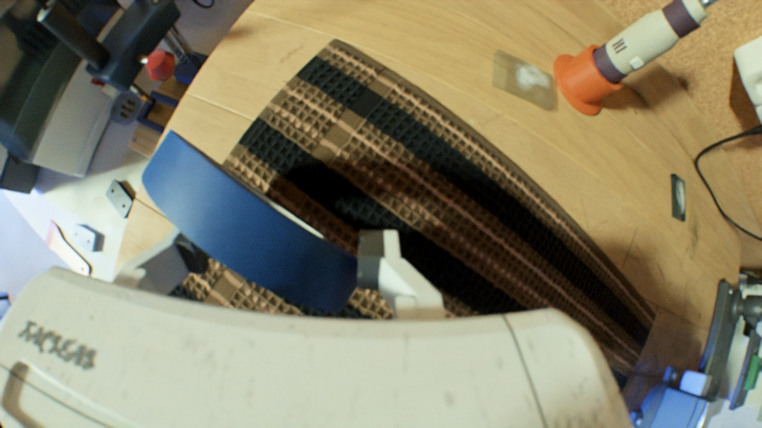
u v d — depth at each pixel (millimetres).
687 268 301
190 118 196
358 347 60
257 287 189
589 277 245
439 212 222
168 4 181
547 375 55
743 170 276
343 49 225
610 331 246
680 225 304
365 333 64
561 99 270
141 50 181
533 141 253
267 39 217
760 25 100
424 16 249
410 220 217
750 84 141
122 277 68
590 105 275
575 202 255
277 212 85
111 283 58
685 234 306
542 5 273
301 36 223
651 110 318
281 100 210
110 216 289
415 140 226
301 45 222
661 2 181
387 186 217
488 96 249
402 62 237
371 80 226
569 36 293
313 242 93
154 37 189
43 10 71
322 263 97
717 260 339
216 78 204
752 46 123
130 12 166
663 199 297
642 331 258
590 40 282
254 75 211
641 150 295
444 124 232
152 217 180
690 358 291
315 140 211
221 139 200
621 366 246
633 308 257
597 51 223
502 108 251
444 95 240
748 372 194
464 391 53
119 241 289
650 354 264
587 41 286
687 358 289
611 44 202
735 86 186
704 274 318
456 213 225
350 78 223
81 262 260
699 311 306
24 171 208
